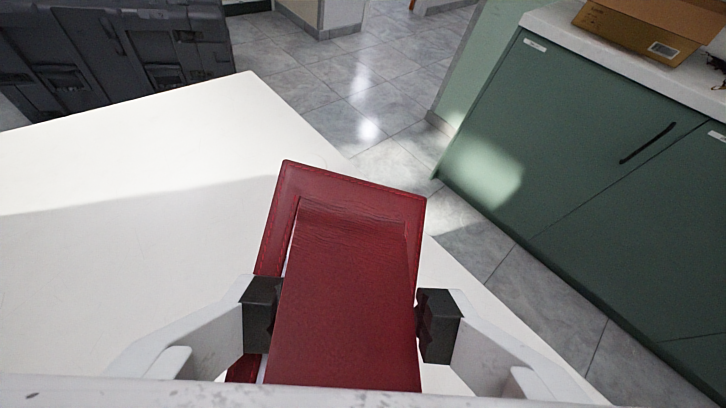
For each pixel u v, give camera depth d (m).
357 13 2.572
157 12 1.193
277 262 0.105
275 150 0.352
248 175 0.321
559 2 1.086
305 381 0.073
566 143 1.042
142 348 0.058
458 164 1.449
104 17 1.148
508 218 1.383
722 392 1.068
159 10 1.194
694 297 0.986
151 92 1.426
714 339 1.003
